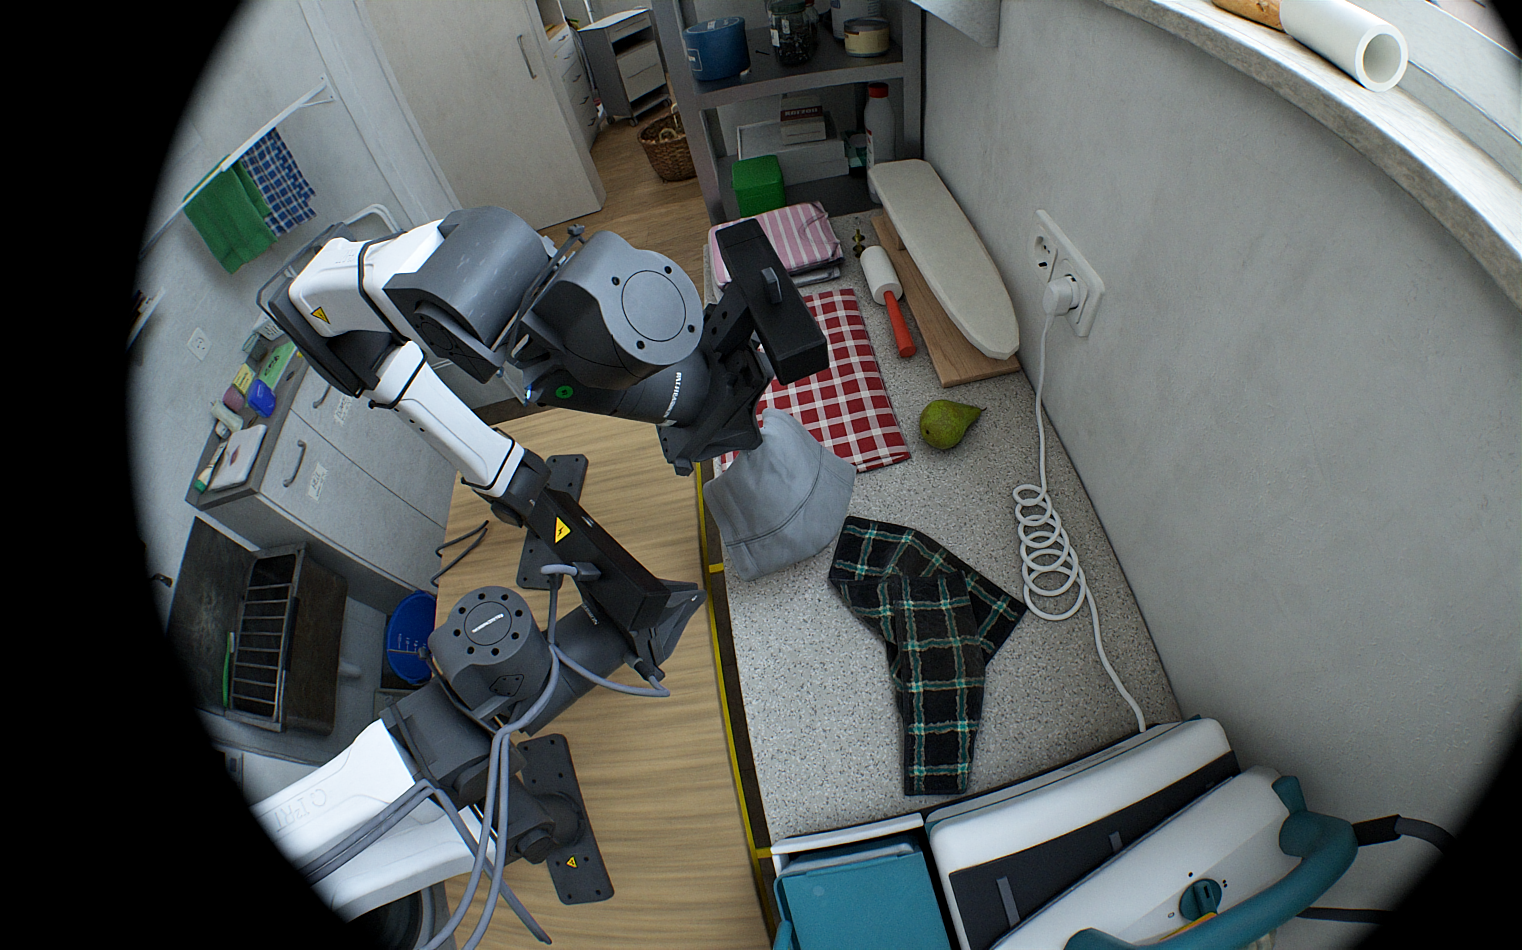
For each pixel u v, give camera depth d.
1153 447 0.458
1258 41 0.216
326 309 0.239
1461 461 0.151
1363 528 0.223
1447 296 0.149
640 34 3.280
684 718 0.470
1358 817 0.185
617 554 0.297
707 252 0.938
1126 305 0.455
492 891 0.144
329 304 0.235
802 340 0.269
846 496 0.520
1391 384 0.195
